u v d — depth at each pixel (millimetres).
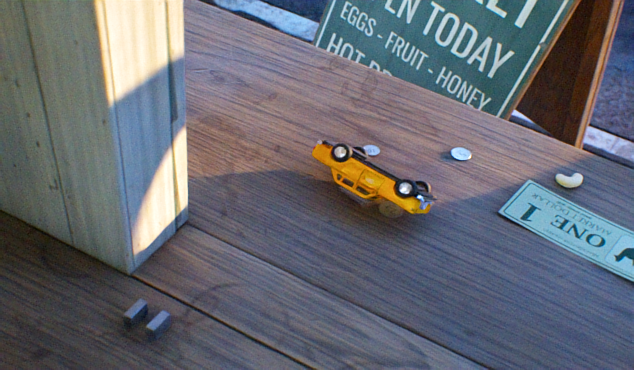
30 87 637
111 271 771
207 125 922
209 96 957
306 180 875
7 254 775
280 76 993
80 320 731
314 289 774
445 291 786
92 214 727
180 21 627
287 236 818
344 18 1869
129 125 640
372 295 776
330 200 857
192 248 797
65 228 773
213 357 716
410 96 986
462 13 1645
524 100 2075
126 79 604
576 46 1775
